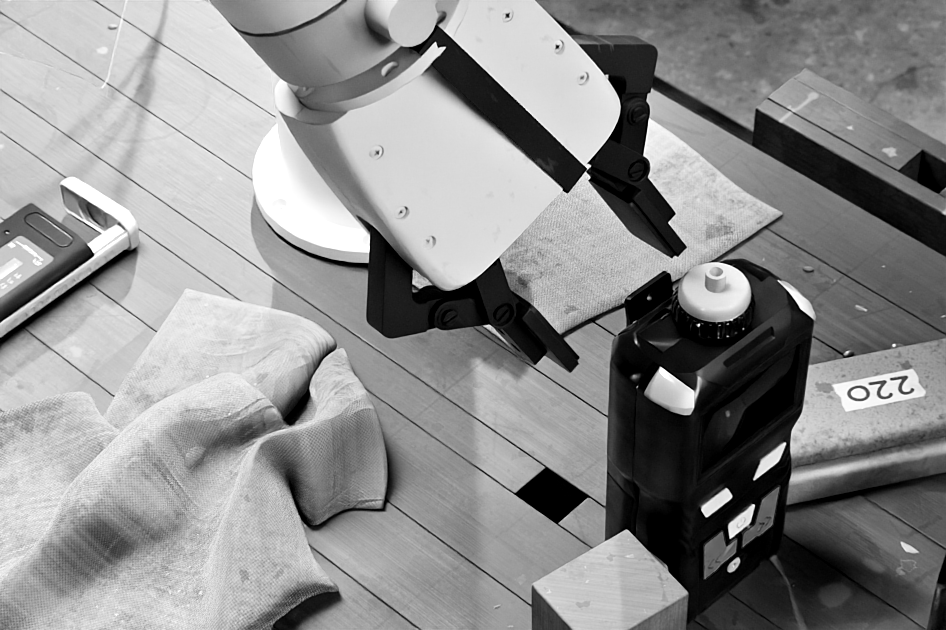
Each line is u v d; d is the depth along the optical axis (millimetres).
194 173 1259
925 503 1097
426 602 1064
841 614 1055
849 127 1273
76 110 1295
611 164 896
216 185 1253
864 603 1059
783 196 1238
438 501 1104
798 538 1085
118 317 1189
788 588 1065
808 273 1199
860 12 2697
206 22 1344
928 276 1196
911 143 1264
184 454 1099
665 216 929
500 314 898
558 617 969
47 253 1192
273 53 799
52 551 1053
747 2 2714
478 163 848
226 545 1048
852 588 1065
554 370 1158
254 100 1298
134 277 1207
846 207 1231
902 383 1102
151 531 1079
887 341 1167
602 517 1095
